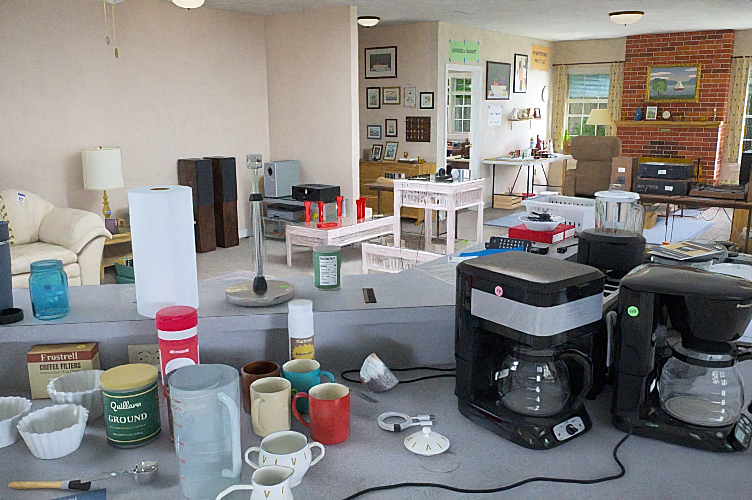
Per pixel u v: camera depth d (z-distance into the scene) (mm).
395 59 8859
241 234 7917
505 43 9905
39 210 5595
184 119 7080
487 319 1282
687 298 1214
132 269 5538
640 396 1278
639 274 1298
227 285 1801
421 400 1469
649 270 1321
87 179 6006
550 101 11502
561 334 1210
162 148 6908
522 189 11037
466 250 2212
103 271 6066
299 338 1508
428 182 5146
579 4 7066
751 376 1587
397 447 1269
